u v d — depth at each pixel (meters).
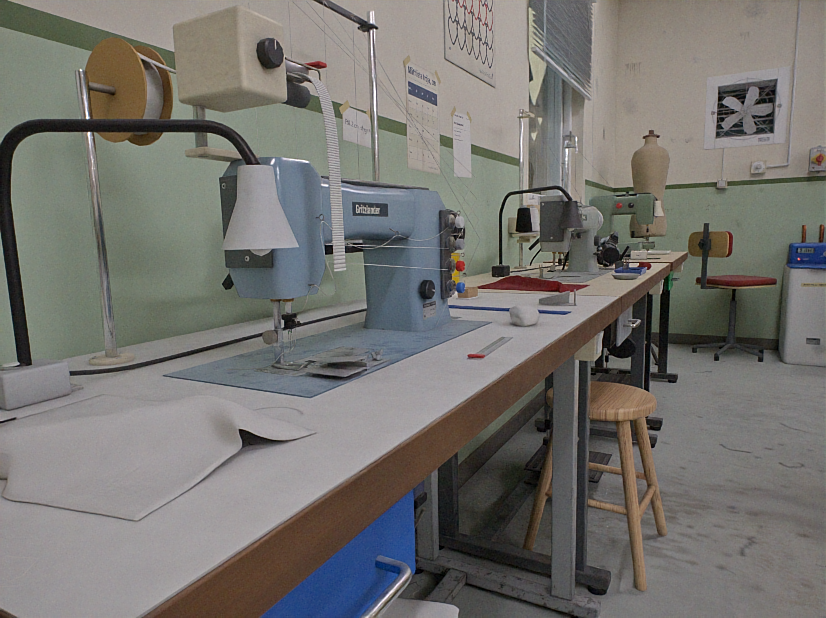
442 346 0.757
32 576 0.261
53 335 0.783
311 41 1.226
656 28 4.165
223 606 0.266
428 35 1.685
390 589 0.380
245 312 1.095
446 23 1.773
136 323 0.893
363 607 0.405
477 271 2.104
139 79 0.678
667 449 2.331
